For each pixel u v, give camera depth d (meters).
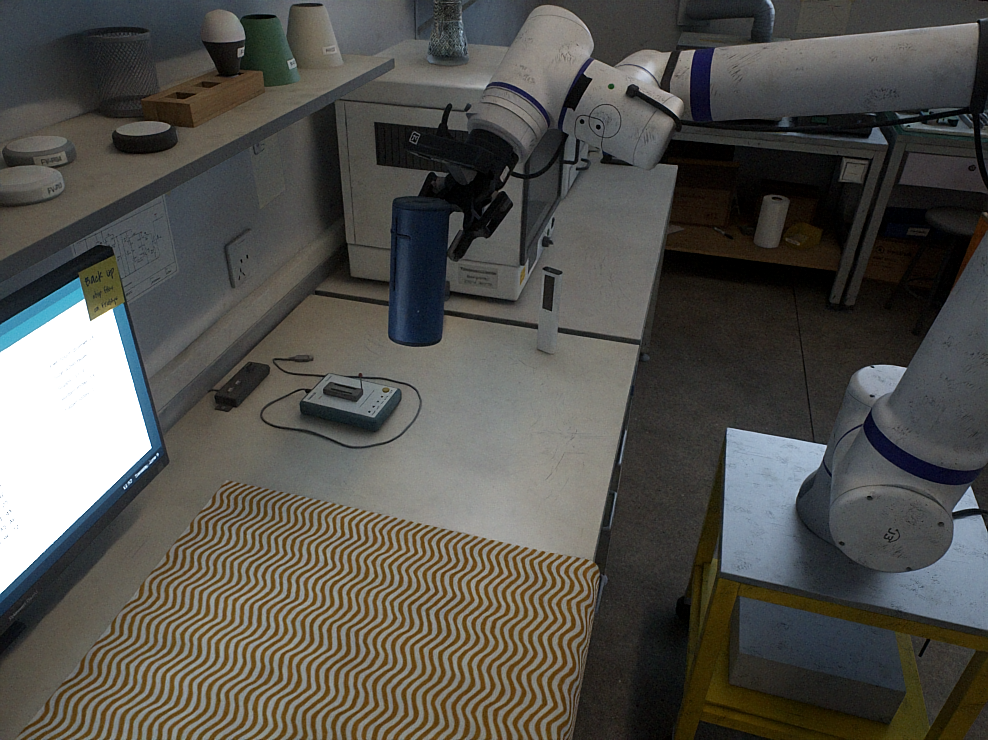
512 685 0.897
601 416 1.351
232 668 0.909
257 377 1.400
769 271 3.621
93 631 0.950
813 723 1.442
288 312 1.669
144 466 1.011
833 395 2.757
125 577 1.023
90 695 0.876
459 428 1.313
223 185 1.356
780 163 3.796
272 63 1.160
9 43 0.896
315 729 0.847
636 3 3.595
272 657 0.923
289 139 1.551
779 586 1.253
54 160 0.827
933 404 0.994
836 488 1.130
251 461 1.229
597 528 1.119
